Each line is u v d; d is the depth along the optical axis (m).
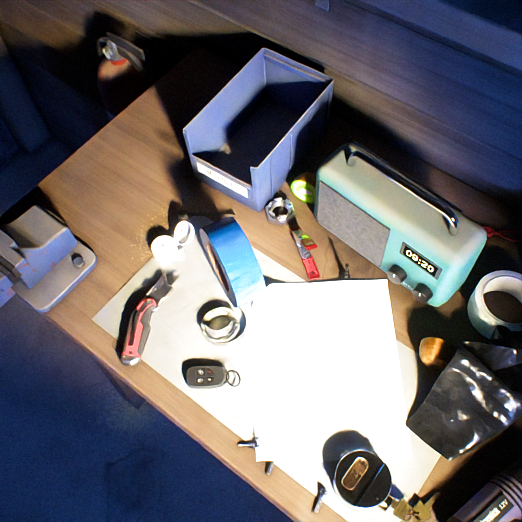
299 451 0.821
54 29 1.637
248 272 0.844
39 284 0.957
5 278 0.840
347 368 0.880
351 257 0.976
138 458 1.689
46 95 2.041
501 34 0.575
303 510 0.786
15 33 1.827
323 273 0.963
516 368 0.852
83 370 1.828
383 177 0.862
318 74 1.021
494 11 0.580
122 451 1.700
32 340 1.885
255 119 1.131
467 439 0.791
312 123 1.022
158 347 0.908
